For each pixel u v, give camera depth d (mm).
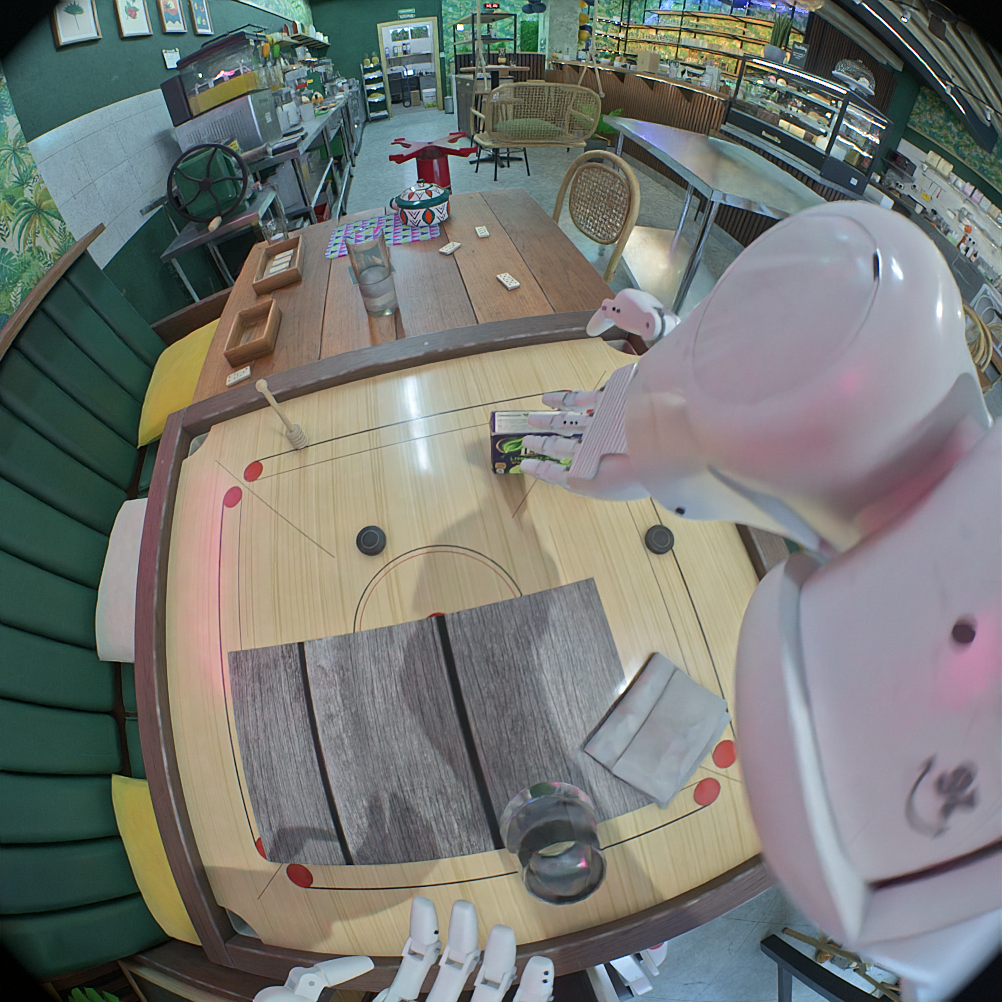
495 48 3856
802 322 54
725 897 198
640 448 132
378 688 317
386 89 4353
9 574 342
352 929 201
